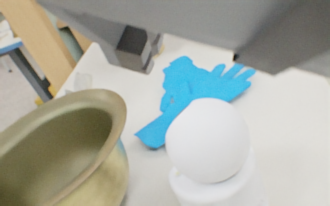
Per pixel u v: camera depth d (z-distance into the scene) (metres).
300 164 0.359
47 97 1.701
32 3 1.111
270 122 0.434
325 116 0.405
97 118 0.435
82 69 0.899
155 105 0.585
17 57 1.560
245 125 0.255
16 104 2.767
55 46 1.203
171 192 0.397
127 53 0.091
